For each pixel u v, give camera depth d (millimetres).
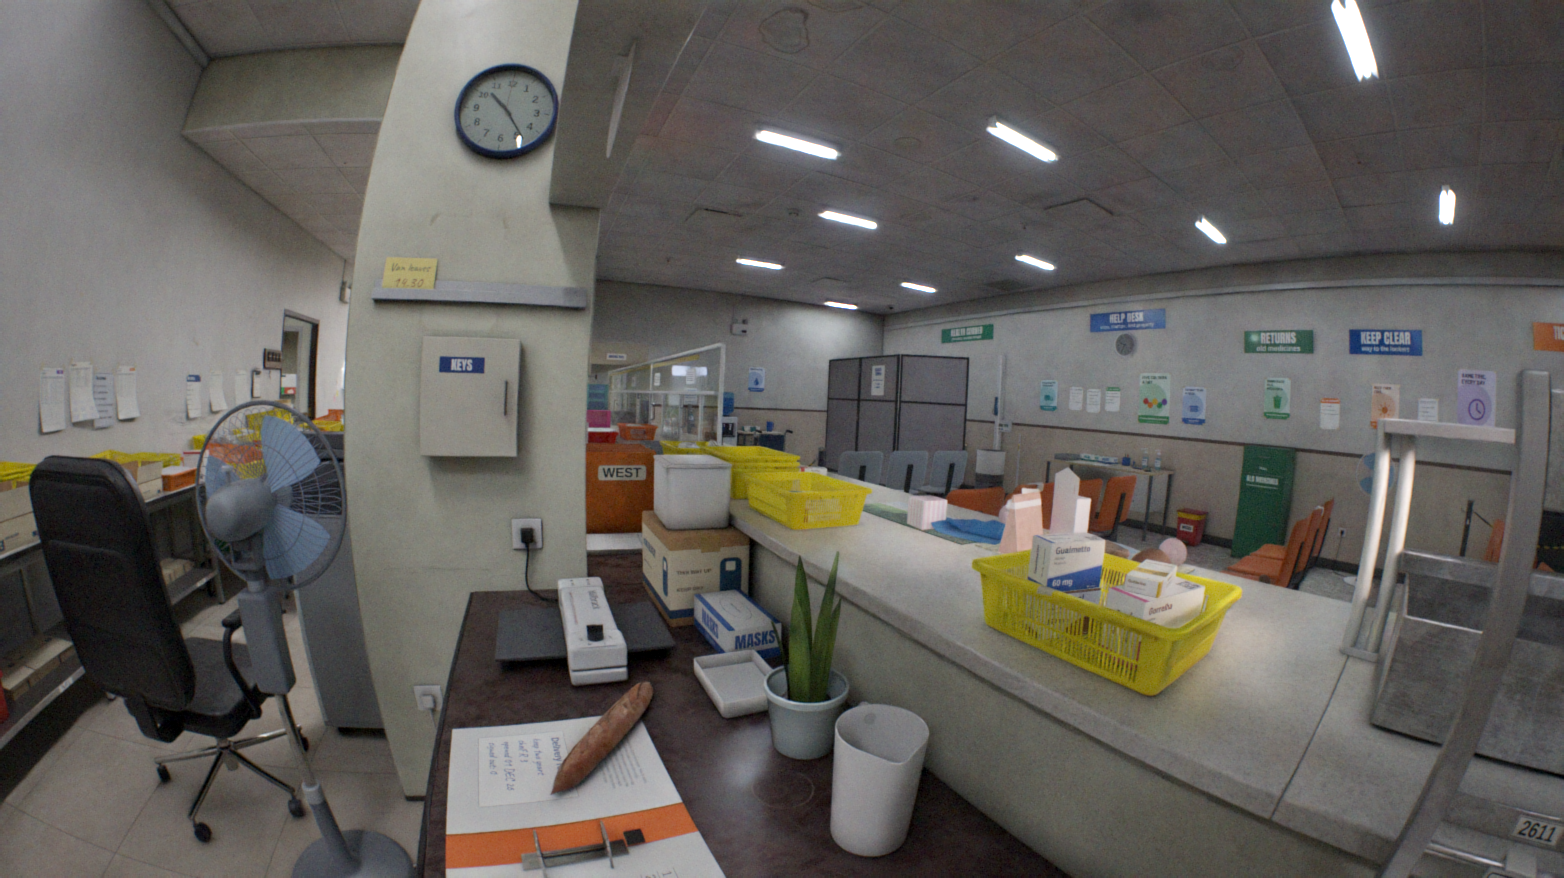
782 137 3170
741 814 602
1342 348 3502
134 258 1360
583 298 1362
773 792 654
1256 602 686
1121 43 1830
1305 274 3792
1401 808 182
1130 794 427
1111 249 4884
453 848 434
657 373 3940
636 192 4295
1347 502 3452
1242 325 4496
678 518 1258
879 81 2537
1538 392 109
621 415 4667
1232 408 4640
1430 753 218
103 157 867
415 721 1195
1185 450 5154
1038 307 7032
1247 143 2308
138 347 1524
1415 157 1596
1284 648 511
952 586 851
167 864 414
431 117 1113
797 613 729
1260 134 2164
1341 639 495
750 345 9131
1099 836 446
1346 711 338
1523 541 115
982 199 4112
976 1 1779
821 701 782
